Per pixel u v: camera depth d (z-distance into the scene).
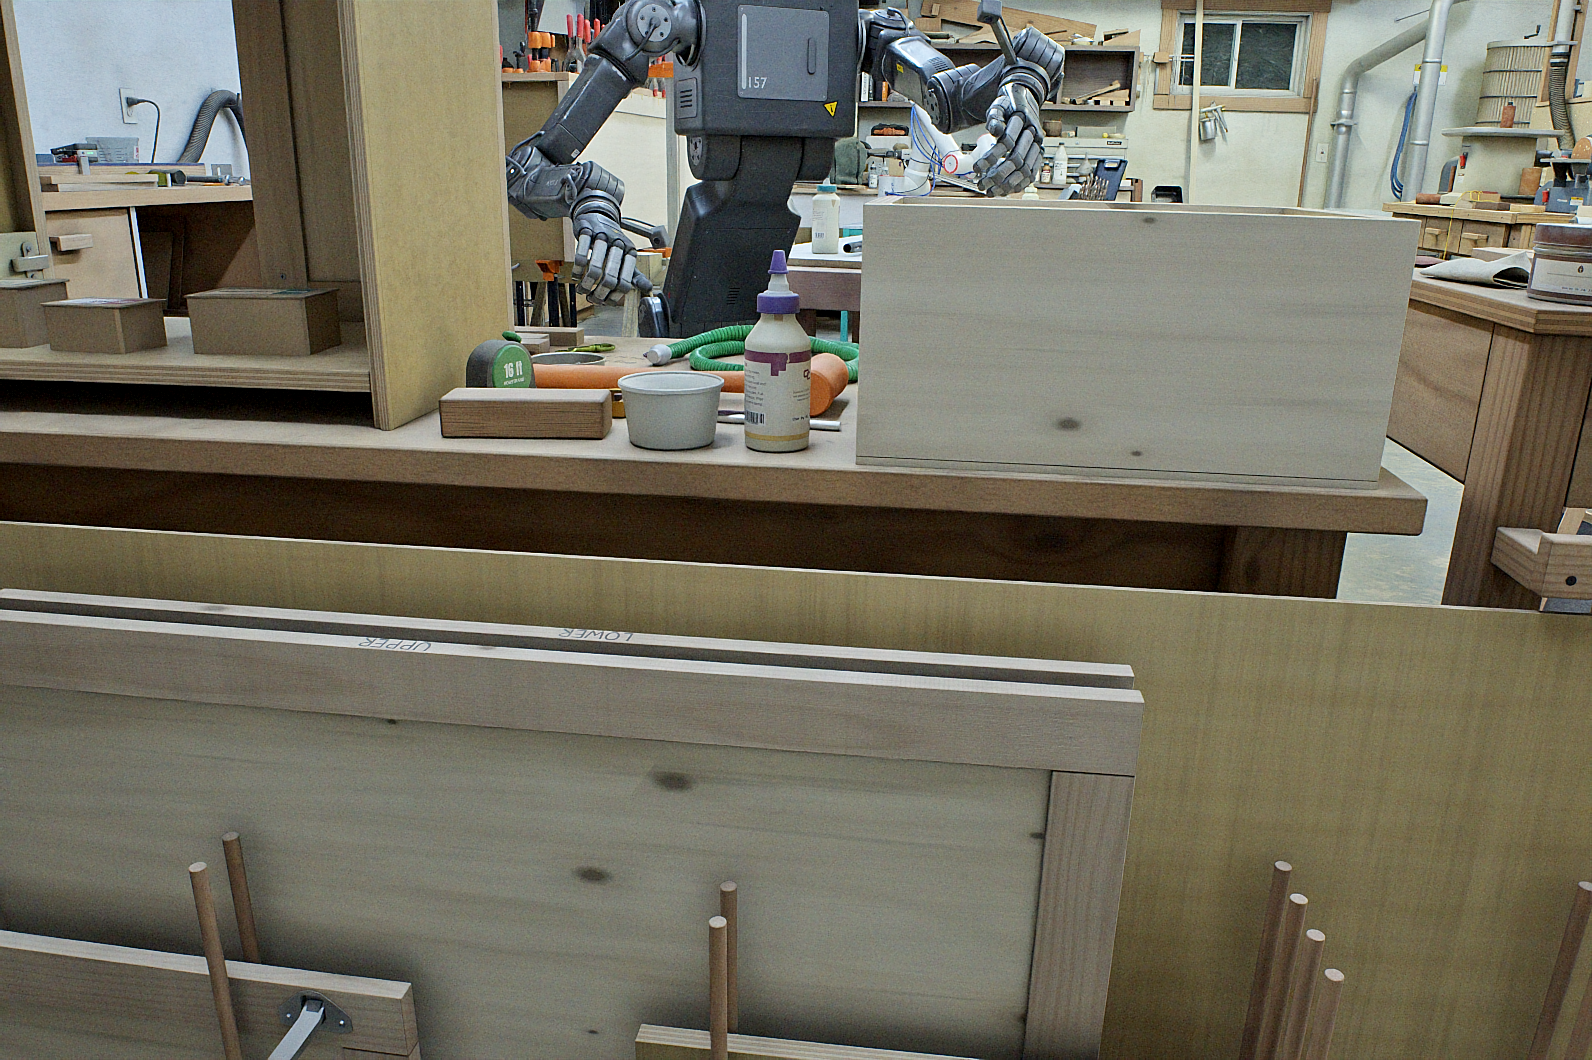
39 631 0.849
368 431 0.972
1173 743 0.872
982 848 0.810
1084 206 1.074
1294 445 0.842
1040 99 1.399
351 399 1.102
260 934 0.921
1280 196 7.165
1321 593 0.901
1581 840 0.852
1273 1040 0.849
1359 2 6.770
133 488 1.052
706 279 2.139
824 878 0.834
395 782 0.857
